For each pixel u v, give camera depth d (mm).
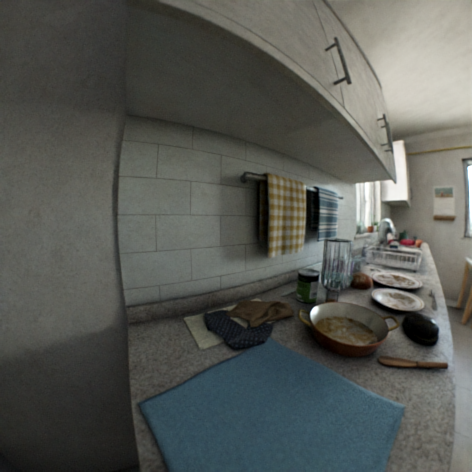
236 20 149
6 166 210
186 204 468
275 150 642
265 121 432
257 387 220
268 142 572
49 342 273
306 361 267
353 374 215
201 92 311
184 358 288
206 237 507
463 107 764
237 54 210
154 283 430
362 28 581
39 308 268
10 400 164
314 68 251
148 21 133
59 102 260
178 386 215
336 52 334
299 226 619
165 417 156
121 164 367
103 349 355
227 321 418
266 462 101
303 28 239
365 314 361
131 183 385
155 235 427
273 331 384
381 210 1734
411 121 1379
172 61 217
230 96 328
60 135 279
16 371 201
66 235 312
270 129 477
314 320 392
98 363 343
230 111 389
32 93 213
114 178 367
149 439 121
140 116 375
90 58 274
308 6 267
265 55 188
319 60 266
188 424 150
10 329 214
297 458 101
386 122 504
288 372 246
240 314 459
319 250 859
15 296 233
